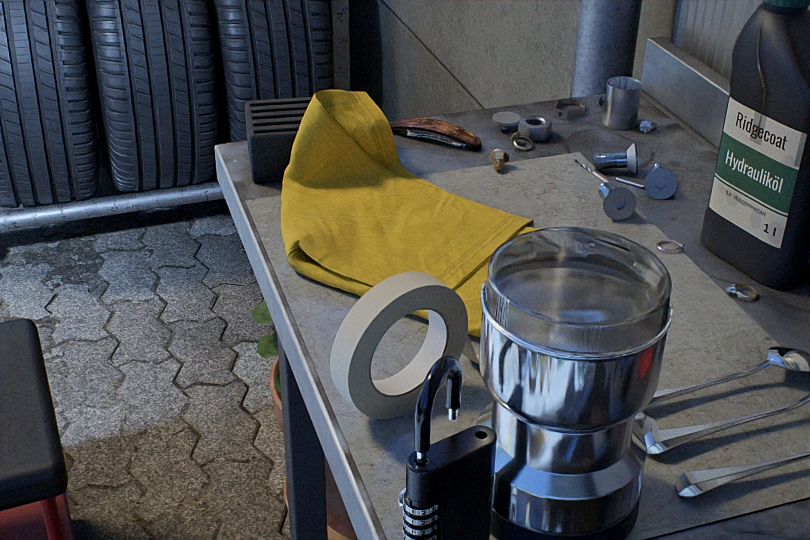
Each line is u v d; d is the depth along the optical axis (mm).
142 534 1769
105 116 2159
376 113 1000
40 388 1458
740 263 881
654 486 672
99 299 2342
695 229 942
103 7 2048
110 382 2101
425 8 2070
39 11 2013
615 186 974
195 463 1914
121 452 1933
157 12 2072
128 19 2059
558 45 1542
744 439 710
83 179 2235
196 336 2230
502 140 1088
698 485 663
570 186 1004
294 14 2150
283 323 832
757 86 814
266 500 1836
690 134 1105
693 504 659
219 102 2615
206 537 1765
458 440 580
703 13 1135
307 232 876
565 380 550
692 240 926
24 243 2535
